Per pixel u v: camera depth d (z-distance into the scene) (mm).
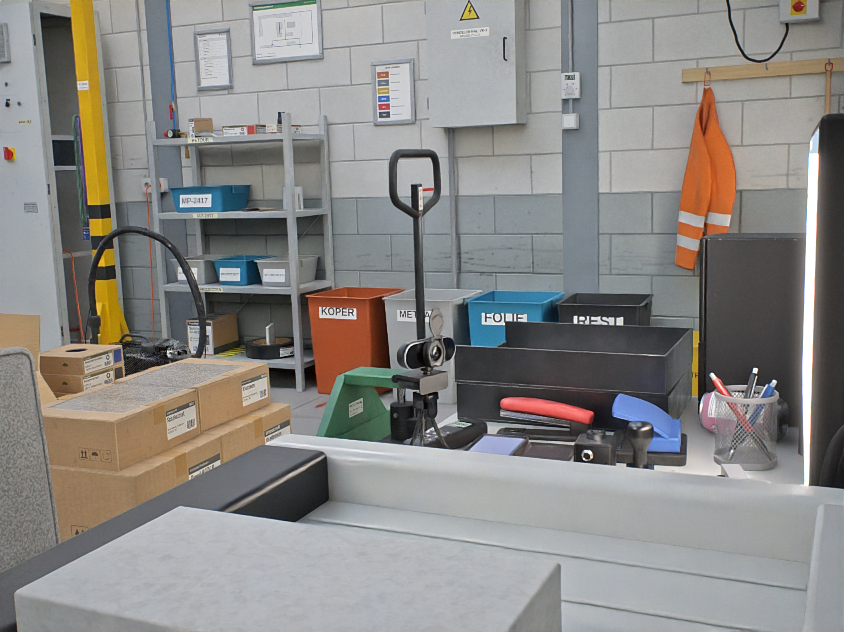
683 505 473
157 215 5255
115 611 313
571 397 1481
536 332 1751
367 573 334
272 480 505
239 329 5658
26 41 5182
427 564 340
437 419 4403
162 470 2517
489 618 298
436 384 1213
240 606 312
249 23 5313
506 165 4825
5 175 5395
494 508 516
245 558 351
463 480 521
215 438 2736
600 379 1456
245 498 481
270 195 5428
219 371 2993
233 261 5140
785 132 4269
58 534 1523
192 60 5505
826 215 651
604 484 489
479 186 4902
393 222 5134
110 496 2453
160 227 5275
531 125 4740
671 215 4527
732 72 4305
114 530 439
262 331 5593
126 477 2423
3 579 390
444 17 4673
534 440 1432
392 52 4987
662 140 4492
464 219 4963
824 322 662
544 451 1366
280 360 5141
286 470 520
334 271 5331
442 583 324
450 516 525
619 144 4577
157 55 5593
